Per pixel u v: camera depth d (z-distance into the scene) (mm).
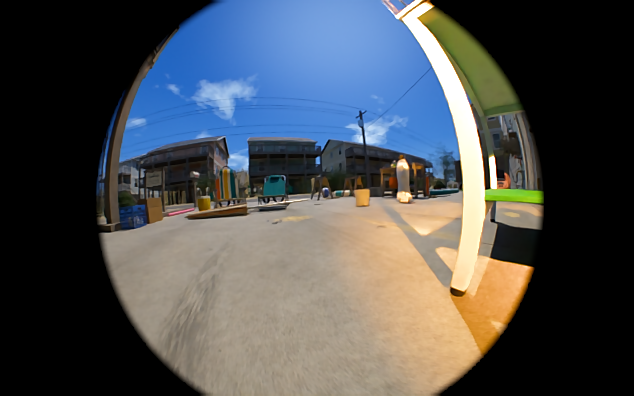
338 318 247
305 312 271
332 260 534
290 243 751
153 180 2996
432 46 163
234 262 508
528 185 642
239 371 103
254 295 321
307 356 156
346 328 217
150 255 397
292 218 1509
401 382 77
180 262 425
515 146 898
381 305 266
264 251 641
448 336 121
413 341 147
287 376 113
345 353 158
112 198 570
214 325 188
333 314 261
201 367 79
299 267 491
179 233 869
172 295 225
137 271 235
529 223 273
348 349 166
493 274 193
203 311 218
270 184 2972
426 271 354
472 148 181
